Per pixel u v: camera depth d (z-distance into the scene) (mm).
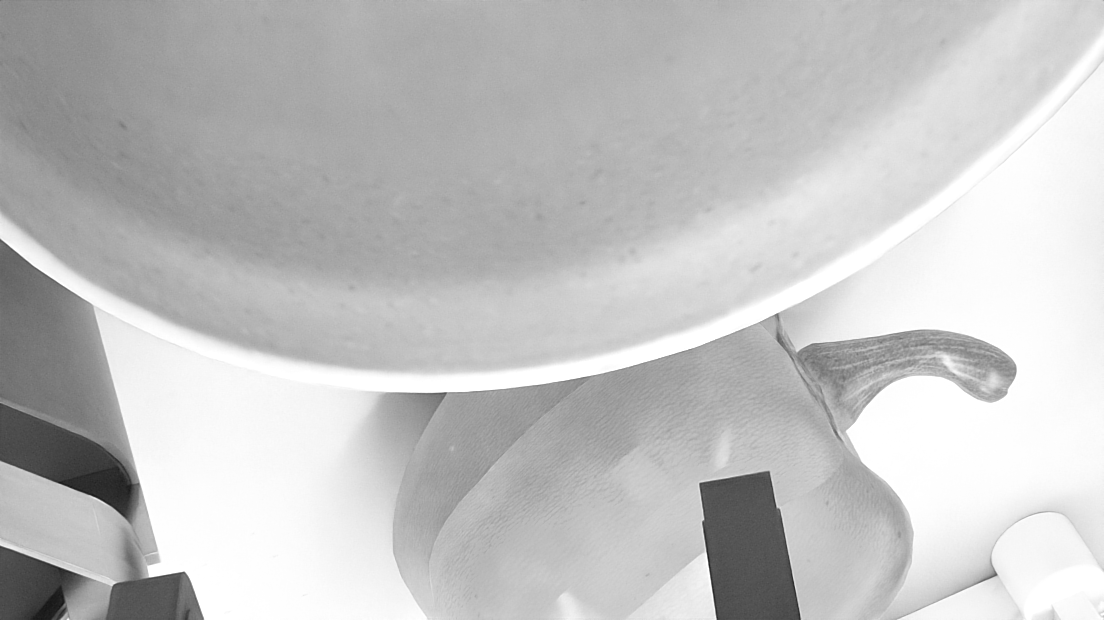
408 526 429
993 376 436
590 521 399
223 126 324
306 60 339
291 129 330
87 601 350
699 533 401
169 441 444
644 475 397
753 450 399
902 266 472
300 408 449
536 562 402
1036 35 312
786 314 471
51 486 344
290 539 468
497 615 406
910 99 321
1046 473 522
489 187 332
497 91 343
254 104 330
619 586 402
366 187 328
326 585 479
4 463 340
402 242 322
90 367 373
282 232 314
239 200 315
